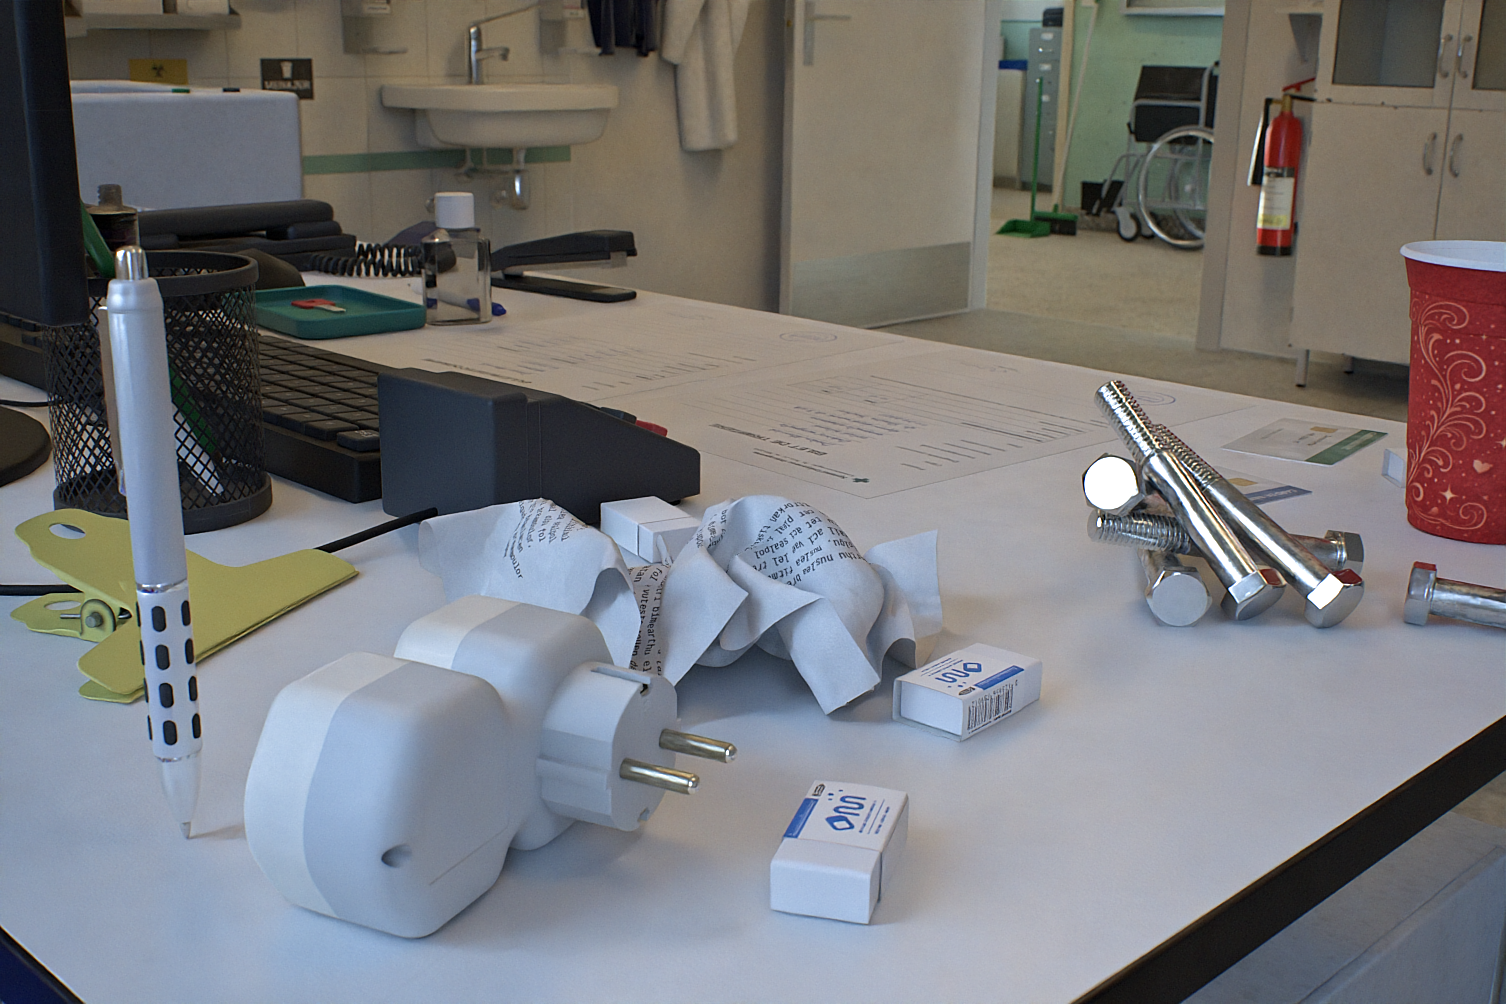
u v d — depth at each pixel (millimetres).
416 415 633
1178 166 8598
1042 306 6521
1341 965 709
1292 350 5453
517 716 375
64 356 623
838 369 975
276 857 351
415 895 347
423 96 4401
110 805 418
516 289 1253
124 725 466
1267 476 752
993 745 462
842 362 997
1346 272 4868
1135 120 8452
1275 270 5444
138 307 363
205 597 541
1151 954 359
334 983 342
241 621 536
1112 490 566
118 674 486
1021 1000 340
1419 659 532
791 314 5639
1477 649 542
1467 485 649
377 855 339
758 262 5729
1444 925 764
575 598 480
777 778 440
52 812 414
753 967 351
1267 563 571
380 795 339
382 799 339
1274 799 432
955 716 466
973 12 6001
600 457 647
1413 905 759
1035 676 489
